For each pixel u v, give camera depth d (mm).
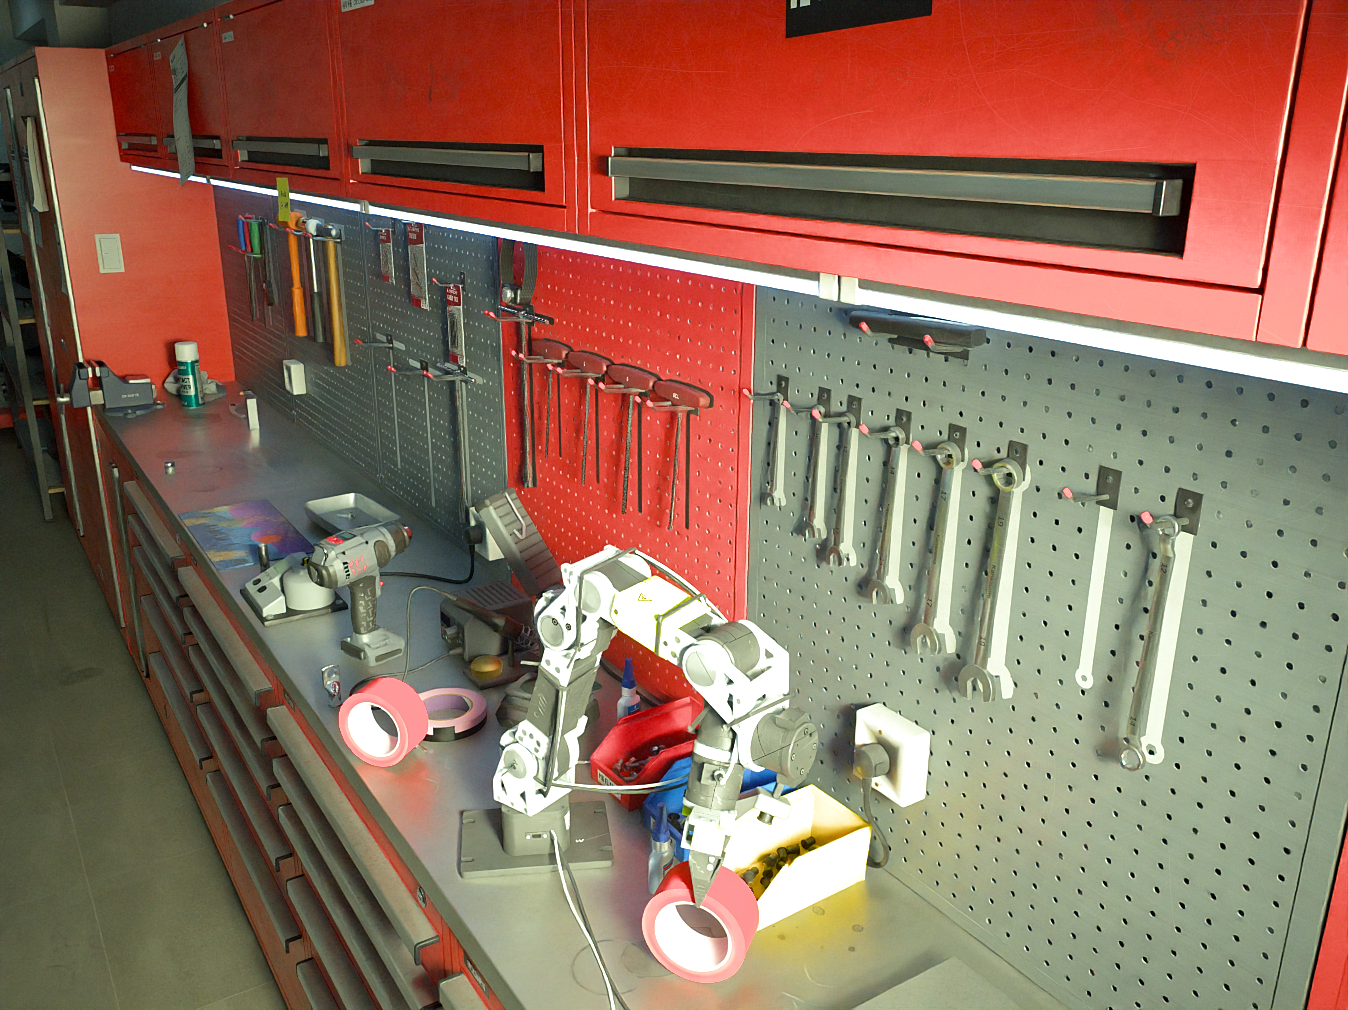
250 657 2070
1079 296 669
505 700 1662
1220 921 970
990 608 1103
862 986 1164
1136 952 1051
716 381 1472
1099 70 634
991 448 1098
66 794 3232
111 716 3661
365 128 1646
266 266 3251
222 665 2247
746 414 1428
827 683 1379
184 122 2598
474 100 1322
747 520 1466
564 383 1836
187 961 2587
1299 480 849
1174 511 942
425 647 1921
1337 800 865
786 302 1326
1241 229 581
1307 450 840
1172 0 591
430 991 1401
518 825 1342
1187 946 1002
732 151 930
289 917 2168
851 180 800
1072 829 1091
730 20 900
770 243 905
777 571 1428
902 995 1091
